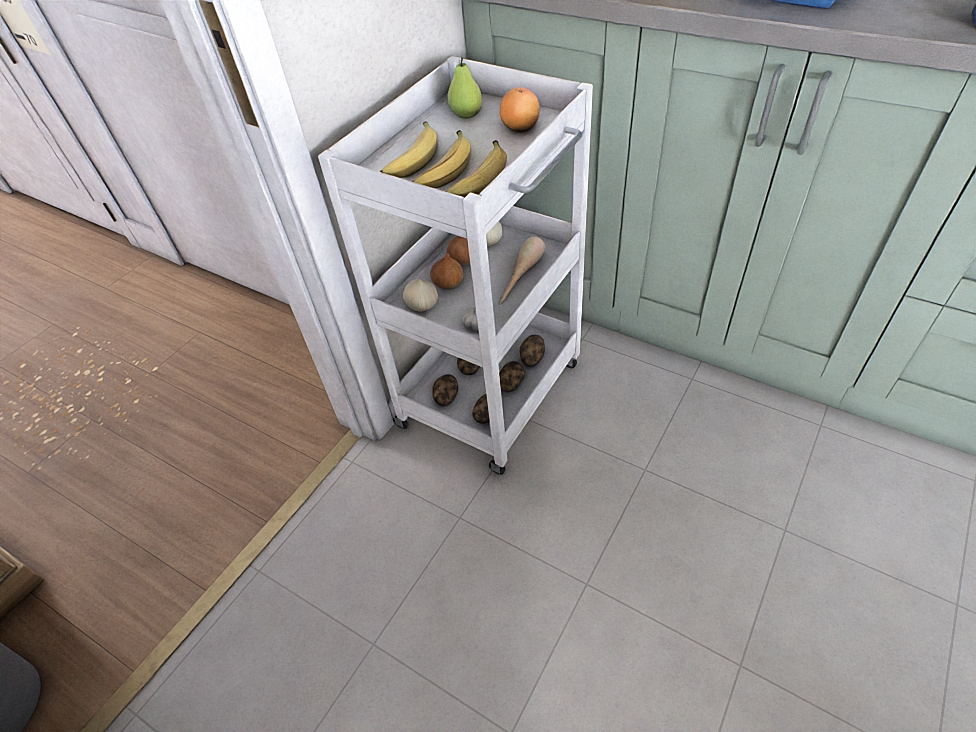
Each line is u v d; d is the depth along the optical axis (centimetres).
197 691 132.4
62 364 196.0
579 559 145.2
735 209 137.0
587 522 151.0
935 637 130.6
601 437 166.4
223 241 197.0
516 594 140.9
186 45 100.5
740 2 114.8
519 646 133.8
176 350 197.0
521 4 128.9
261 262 194.5
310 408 178.8
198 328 202.8
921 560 140.8
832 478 154.8
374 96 124.9
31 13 165.8
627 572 142.6
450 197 102.1
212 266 215.3
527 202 166.5
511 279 142.6
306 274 129.2
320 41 109.3
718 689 126.4
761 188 131.0
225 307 208.6
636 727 123.0
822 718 122.4
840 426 164.2
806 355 153.2
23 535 158.6
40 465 172.0
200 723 128.5
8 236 240.9
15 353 200.3
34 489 167.1
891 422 162.2
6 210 252.2
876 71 107.8
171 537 155.5
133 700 132.2
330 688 130.9
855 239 129.1
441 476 161.7
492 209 106.0
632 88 130.7
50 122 204.4
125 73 163.2
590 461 161.8
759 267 143.5
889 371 144.8
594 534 148.9
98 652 139.0
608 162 145.1
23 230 242.9
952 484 152.1
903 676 126.3
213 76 100.4
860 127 115.2
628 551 145.7
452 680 130.3
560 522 151.4
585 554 145.9
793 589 138.1
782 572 140.6
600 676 129.1
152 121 171.8
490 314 118.9
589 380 179.1
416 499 157.8
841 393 163.8
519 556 146.5
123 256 229.3
